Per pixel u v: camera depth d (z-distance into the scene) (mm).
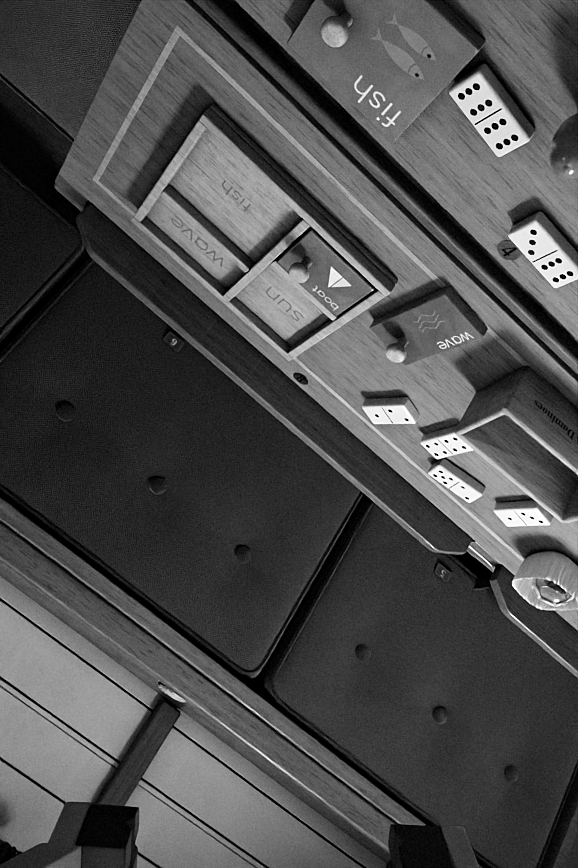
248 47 582
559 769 1428
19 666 1378
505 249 600
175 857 1417
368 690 1304
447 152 564
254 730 1199
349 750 1268
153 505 1223
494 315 655
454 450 796
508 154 542
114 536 1180
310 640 1279
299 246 682
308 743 1231
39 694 1382
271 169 646
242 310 799
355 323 748
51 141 1354
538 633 941
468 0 479
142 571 1185
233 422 1302
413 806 1293
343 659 1300
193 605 1208
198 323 840
